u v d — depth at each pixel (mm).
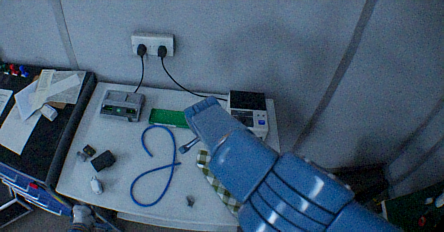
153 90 1135
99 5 881
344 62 1001
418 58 935
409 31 841
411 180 1322
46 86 997
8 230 1053
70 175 770
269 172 228
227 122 351
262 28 925
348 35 906
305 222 169
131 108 1000
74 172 783
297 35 933
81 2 870
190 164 879
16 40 1007
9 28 951
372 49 939
